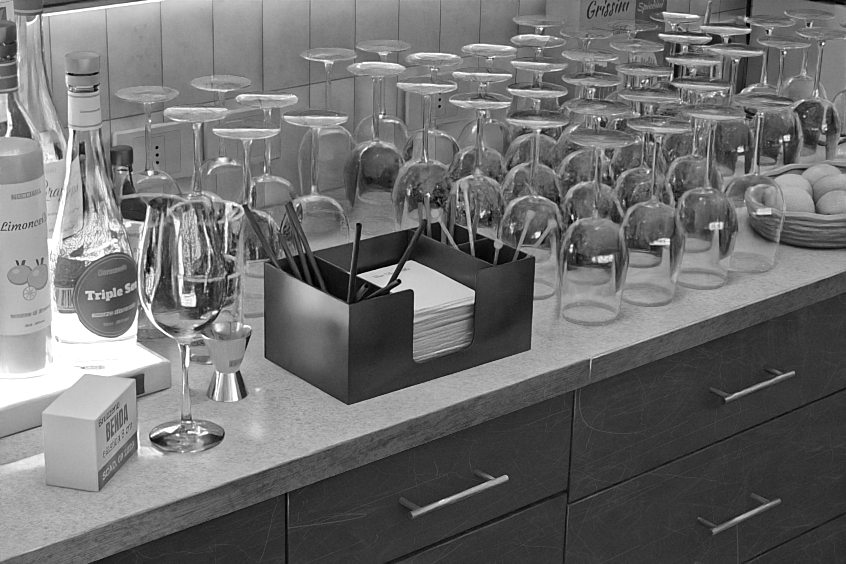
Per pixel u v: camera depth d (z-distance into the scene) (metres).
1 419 1.572
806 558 2.238
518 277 1.764
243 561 1.574
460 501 1.751
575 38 2.424
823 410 2.162
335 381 1.674
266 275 1.733
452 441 1.716
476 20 2.395
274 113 2.196
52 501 1.467
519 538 1.831
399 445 1.638
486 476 1.738
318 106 2.253
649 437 1.934
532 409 1.784
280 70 2.193
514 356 1.792
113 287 1.621
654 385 1.912
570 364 1.775
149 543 1.494
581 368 1.787
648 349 1.853
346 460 1.597
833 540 2.271
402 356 1.693
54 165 1.664
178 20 2.070
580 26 2.417
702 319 1.905
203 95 2.126
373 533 1.678
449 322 1.737
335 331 1.656
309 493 1.605
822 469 2.201
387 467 1.665
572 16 2.419
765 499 2.092
